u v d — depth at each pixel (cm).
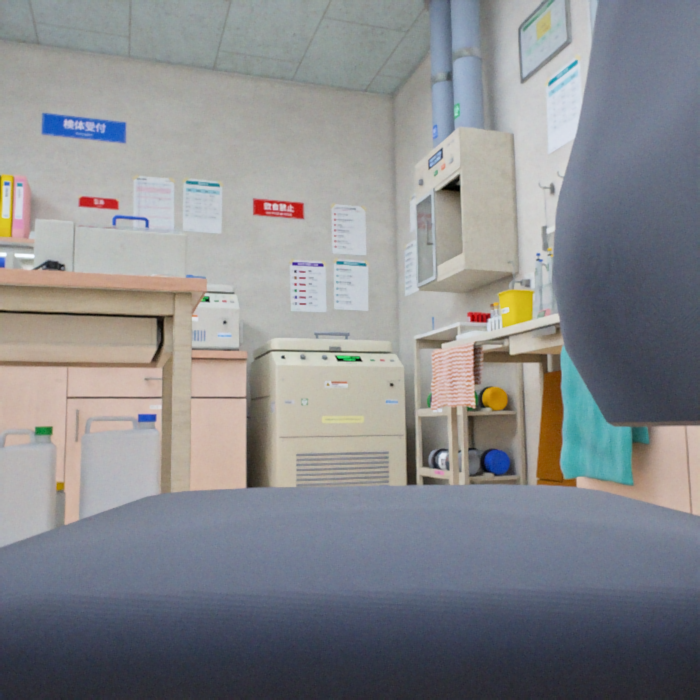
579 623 23.4
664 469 124.5
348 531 33.6
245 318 383.9
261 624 23.5
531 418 275.6
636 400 56.4
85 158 366.8
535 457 272.4
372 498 46.7
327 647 23.0
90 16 341.0
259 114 399.3
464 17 301.1
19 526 154.4
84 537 35.2
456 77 301.2
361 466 316.5
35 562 29.5
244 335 382.7
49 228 169.0
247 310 384.8
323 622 23.6
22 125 358.8
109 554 30.1
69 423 287.9
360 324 404.5
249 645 23.0
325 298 399.5
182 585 25.7
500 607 24.1
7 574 27.7
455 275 290.0
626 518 37.6
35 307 150.3
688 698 22.5
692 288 43.0
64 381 289.0
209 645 23.0
